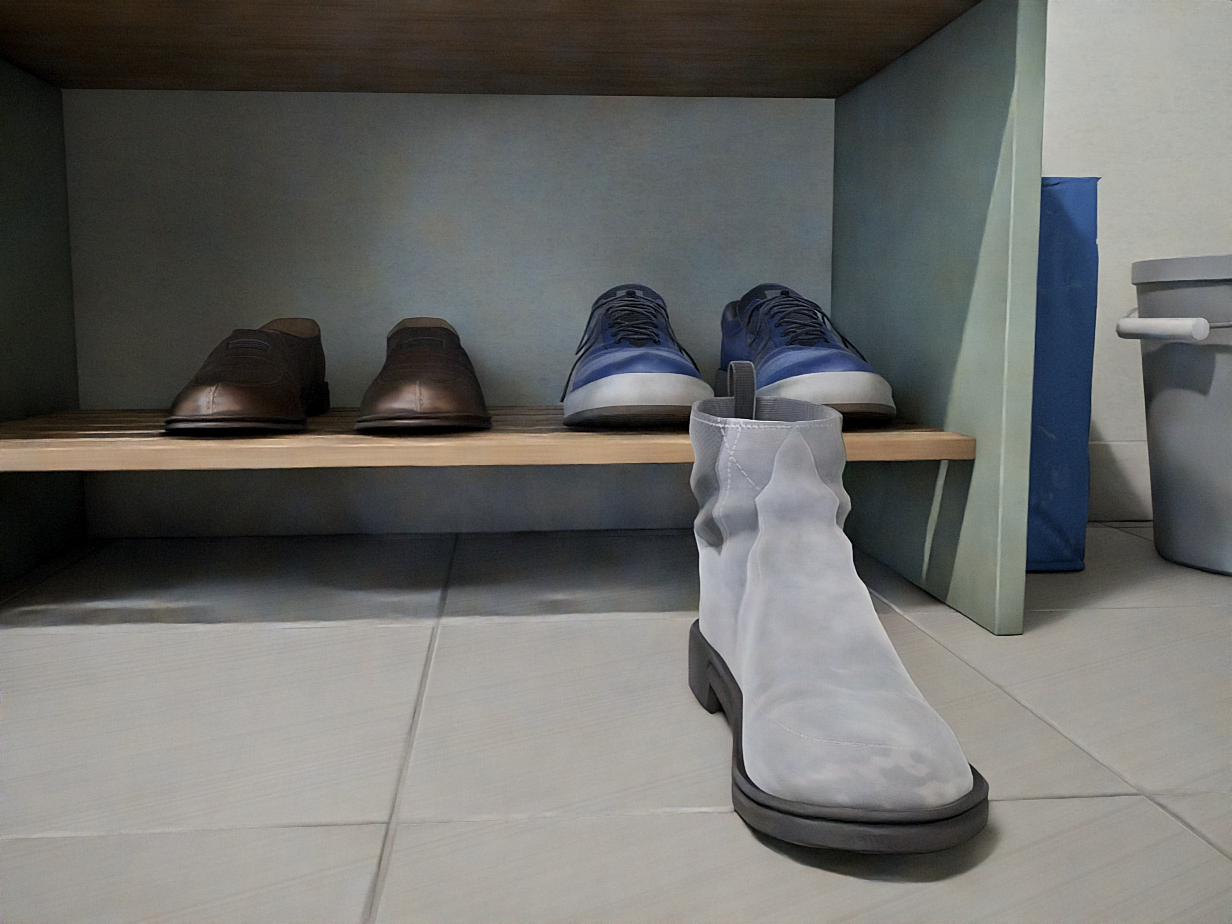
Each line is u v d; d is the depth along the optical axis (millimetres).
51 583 973
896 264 990
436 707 657
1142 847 479
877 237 1040
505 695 677
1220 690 682
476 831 497
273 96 1139
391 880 454
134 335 1154
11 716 645
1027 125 760
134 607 891
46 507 1057
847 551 587
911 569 963
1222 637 796
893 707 510
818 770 463
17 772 564
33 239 1035
